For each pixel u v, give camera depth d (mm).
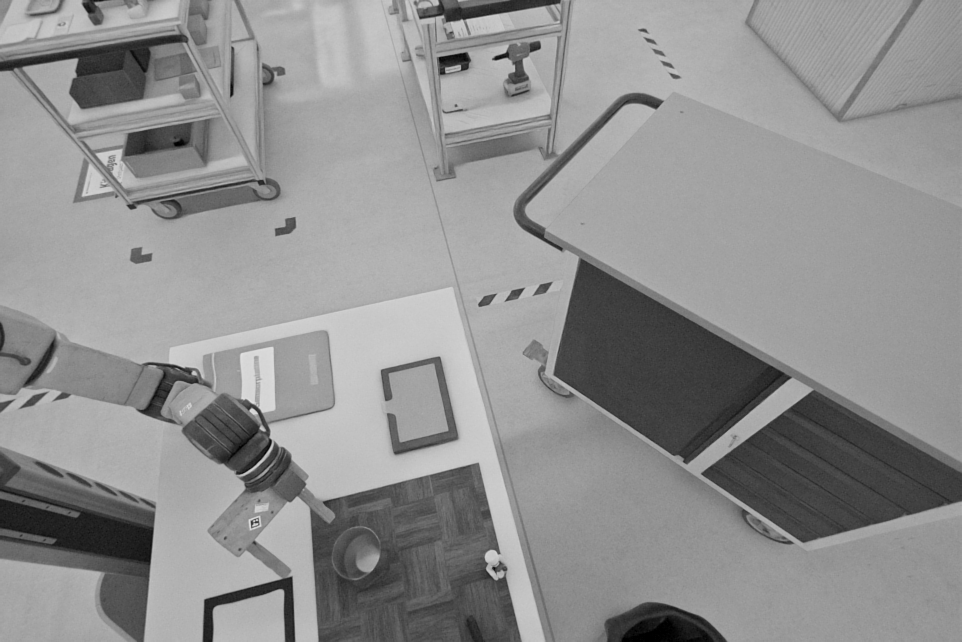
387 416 959
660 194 1161
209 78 1890
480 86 2566
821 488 1188
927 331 957
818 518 1286
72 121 1974
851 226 1094
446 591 802
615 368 1415
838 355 938
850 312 984
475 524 852
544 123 2429
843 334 960
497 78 2596
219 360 1020
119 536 1217
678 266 1055
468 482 888
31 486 962
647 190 1169
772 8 2932
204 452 629
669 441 1512
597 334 1351
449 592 801
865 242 1071
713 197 1151
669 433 1477
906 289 1007
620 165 1214
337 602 799
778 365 946
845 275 1029
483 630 773
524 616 783
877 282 1018
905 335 955
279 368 1004
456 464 908
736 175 1184
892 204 1122
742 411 1177
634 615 1236
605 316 1267
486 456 914
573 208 1148
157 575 831
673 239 1092
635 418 1550
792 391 1023
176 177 2268
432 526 853
